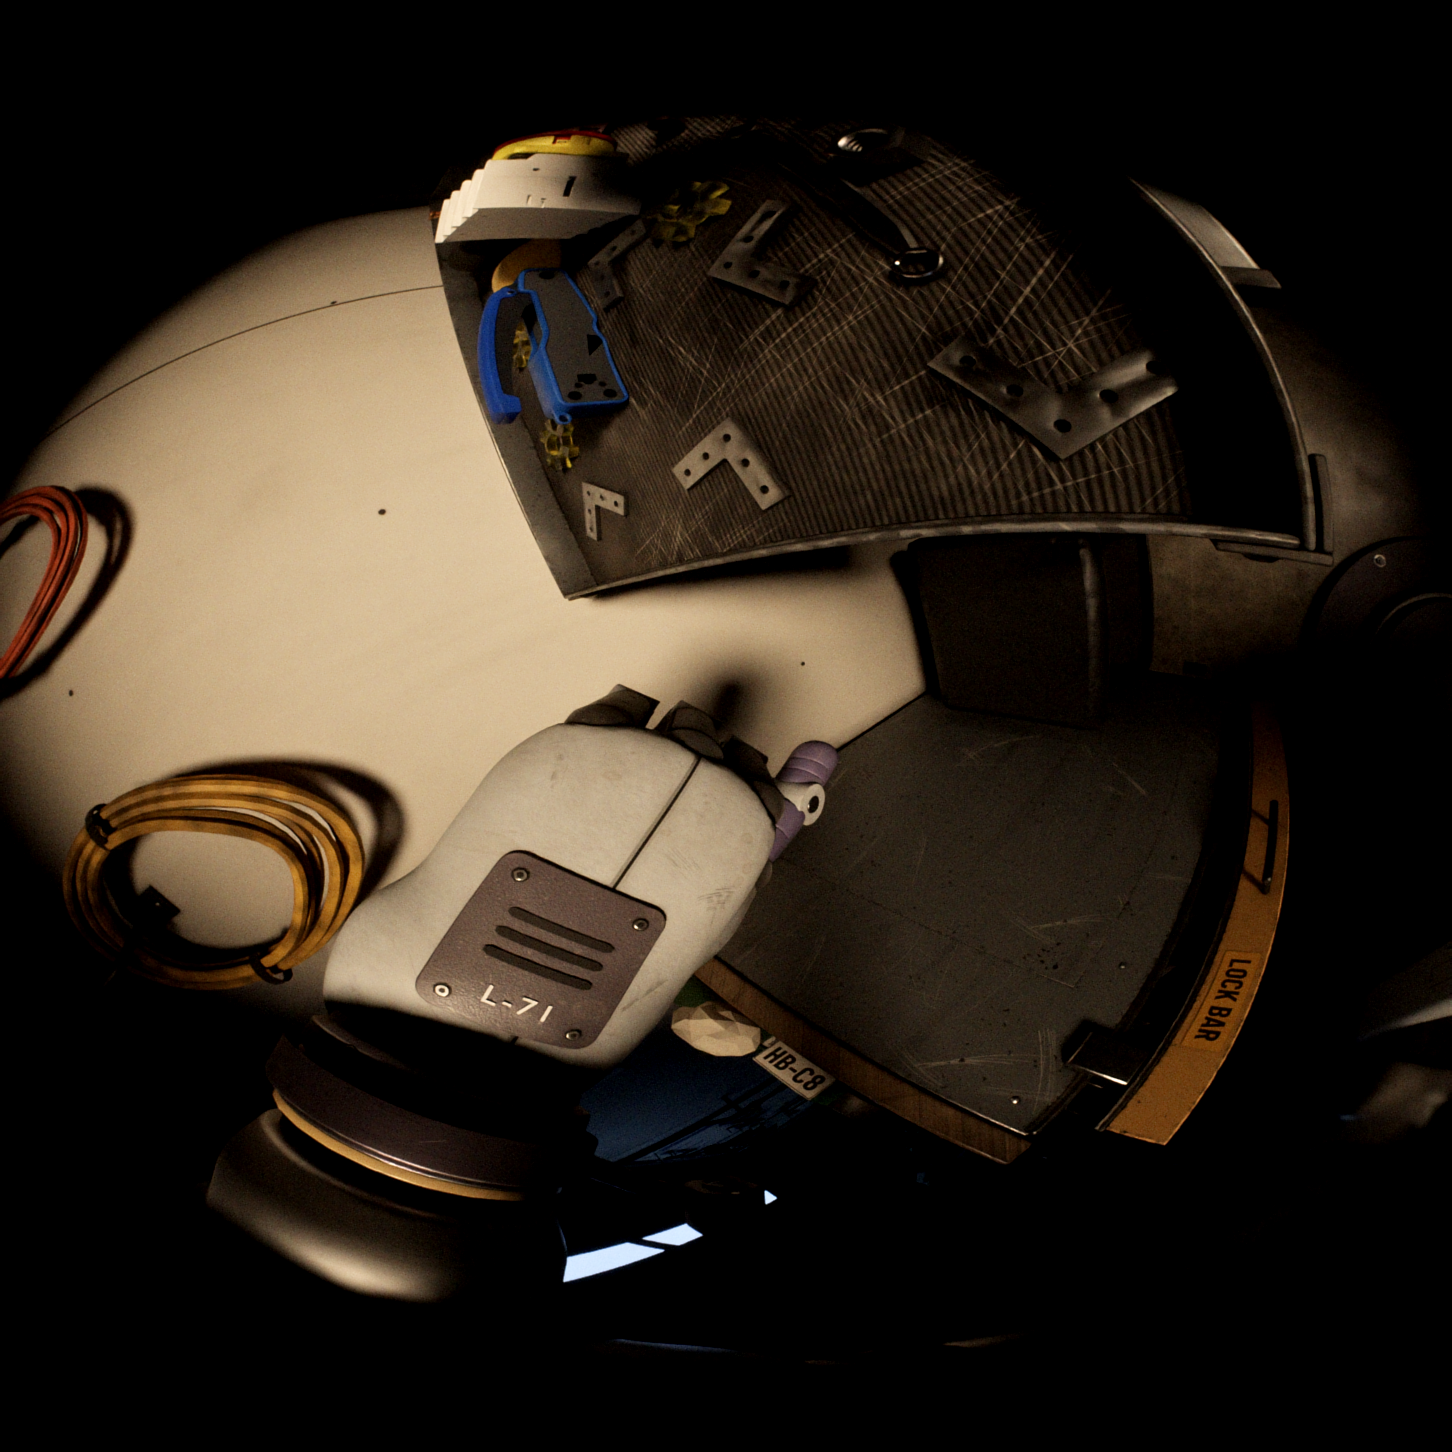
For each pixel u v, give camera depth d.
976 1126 0.180
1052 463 0.094
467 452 0.290
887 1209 6.145
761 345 0.111
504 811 0.077
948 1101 0.212
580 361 0.145
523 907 0.067
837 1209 5.680
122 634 0.122
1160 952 0.269
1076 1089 0.182
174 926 0.178
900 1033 0.288
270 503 0.189
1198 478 0.065
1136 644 0.660
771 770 0.692
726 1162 1.735
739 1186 0.058
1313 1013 0.442
